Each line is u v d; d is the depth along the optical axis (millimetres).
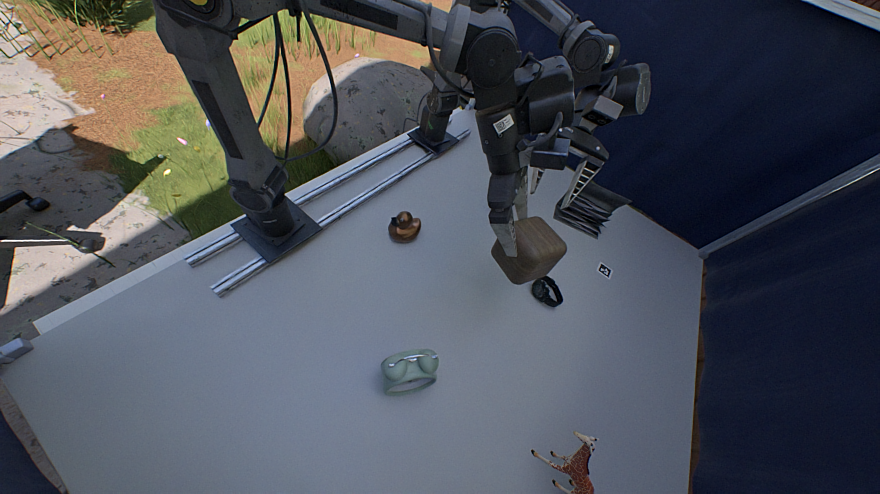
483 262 673
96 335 423
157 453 367
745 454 467
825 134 619
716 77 671
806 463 399
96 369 401
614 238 839
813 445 402
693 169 805
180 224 1354
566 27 460
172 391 406
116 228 1273
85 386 388
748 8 588
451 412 473
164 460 365
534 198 862
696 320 723
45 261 1133
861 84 558
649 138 820
